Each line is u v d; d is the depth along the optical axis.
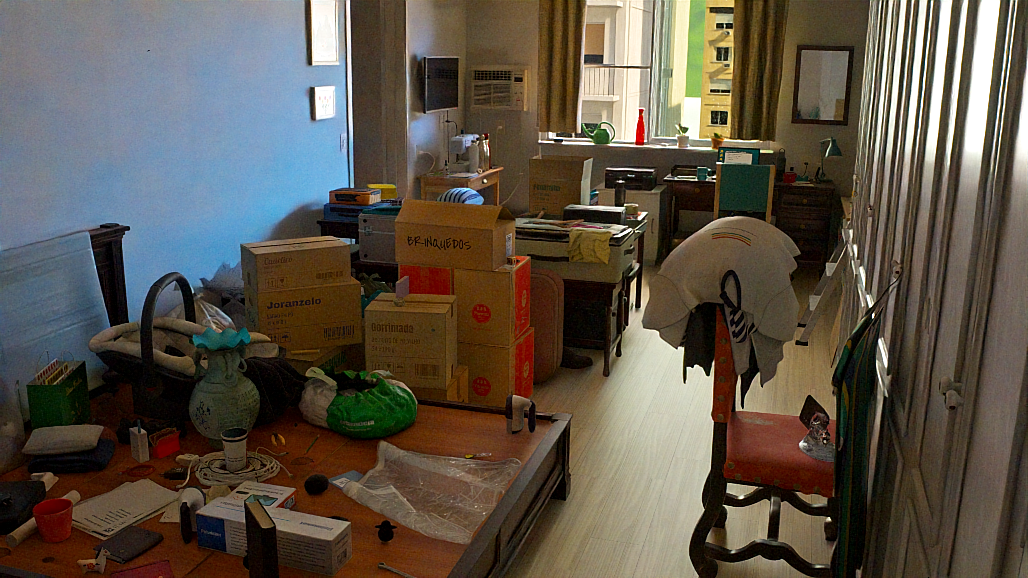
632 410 4.583
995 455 1.291
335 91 5.986
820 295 5.955
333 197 5.784
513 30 8.053
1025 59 1.303
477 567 2.691
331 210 5.782
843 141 7.488
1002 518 1.177
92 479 3.039
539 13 7.686
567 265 4.941
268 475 3.068
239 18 4.892
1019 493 1.146
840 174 7.553
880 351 2.780
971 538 1.389
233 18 4.840
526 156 8.277
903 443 2.215
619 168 7.667
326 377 3.483
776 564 3.194
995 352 1.349
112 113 4.036
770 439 3.075
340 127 6.096
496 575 2.848
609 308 4.962
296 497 2.900
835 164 7.546
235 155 4.973
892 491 2.327
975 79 1.676
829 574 2.923
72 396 3.381
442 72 7.474
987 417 1.362
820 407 3.110
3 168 3.486
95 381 3.762
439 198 5.698
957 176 1.791
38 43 3.594
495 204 8.031
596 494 3.698
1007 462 1.167
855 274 4.090
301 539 2.513
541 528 3.425
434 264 4.409
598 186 7.808
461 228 4.318
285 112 5.423
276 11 5.231
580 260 4.898
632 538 3.361
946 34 2.062
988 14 1.595
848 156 7.503
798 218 7.161
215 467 3.063
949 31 1.942
